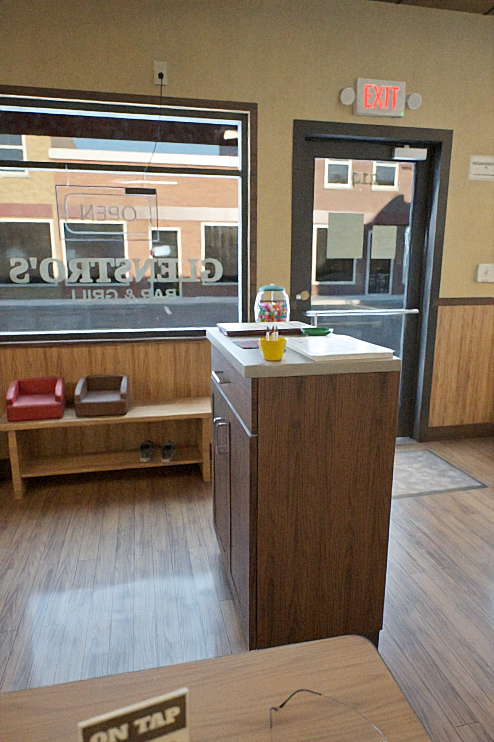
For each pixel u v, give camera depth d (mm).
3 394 3017
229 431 1773
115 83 2789
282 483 1485
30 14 2634
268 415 1428
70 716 637
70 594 2020
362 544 1595
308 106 3042
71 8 2668
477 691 1567
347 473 1526
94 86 2770
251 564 1525
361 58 3049
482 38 3185
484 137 3332
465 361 3674
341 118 3101
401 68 3115
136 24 2750
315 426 1468
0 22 2613
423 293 3562
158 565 2214
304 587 1582
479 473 3189
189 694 670
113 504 2771
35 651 1724
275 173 3085
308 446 1477
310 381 1433
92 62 2743
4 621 1867
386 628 1836
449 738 1412
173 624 1853
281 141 3052
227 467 1846
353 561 1602
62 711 644
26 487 2945
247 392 1455
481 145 3339
